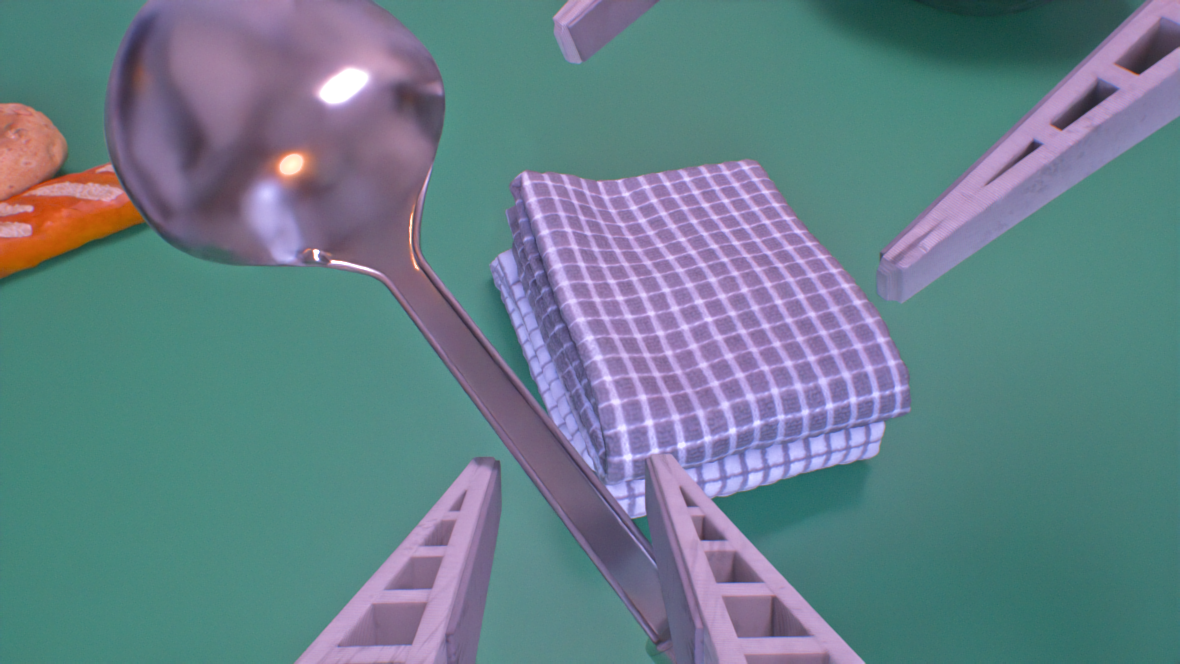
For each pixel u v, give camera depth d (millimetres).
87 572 373
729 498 413
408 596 106
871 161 578
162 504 394
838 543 402
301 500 399
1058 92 138
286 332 459
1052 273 522
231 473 406
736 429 364
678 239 431
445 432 427
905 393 387
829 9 693
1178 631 386
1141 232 549
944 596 389
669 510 135
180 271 481
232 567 378
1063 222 551
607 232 429
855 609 383
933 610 385
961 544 406
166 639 357
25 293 465
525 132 575
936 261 139
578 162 559
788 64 642
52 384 430
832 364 381
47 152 488
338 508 398
